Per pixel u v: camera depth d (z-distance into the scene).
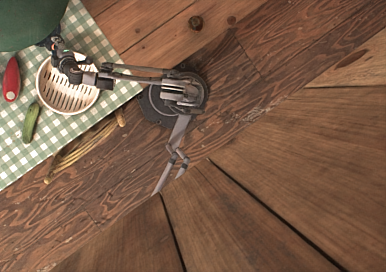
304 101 0.812
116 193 3.132
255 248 0.439
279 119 0.810
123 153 3.120
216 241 0.511
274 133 0.751
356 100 0.638
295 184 0.514
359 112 0.589
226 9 2.378
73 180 3.100
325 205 0.427
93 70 2.314
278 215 0.478
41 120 2.322
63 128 2.335
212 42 3.132
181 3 2.354
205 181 0.755
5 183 2.324
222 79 3.154
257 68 3.172
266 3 3.151
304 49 3.198
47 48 2.158
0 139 2.309
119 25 2.332
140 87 2.359
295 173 0.542
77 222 3.119
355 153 0.487
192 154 3.166
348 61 0.869
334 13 3.200
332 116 0.642
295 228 0.426
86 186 3.110
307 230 0.407
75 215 3.115
